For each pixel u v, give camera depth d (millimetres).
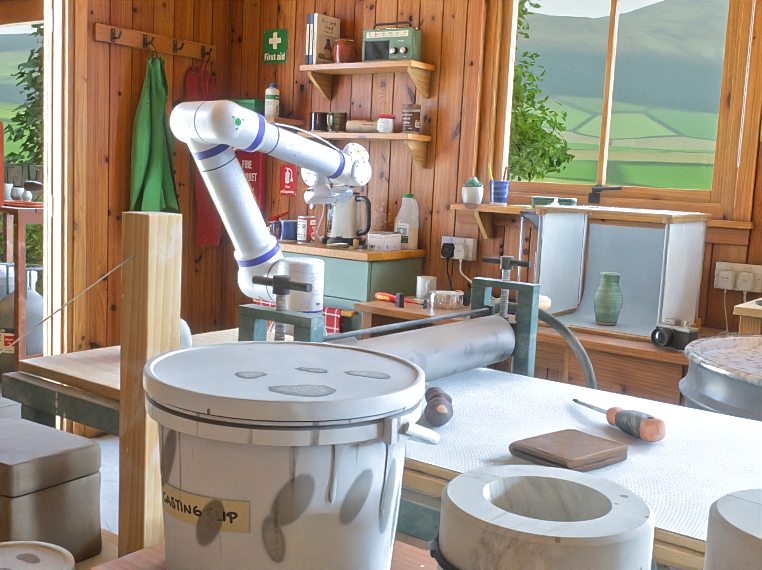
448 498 642
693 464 1044
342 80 3863
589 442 1049
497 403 1284
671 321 2544
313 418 629
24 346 4572
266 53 4114
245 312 1096
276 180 4139
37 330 4681
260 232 3052
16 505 909
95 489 991
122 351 929
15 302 4533
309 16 3740
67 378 1385
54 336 3775
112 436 3907
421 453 1033
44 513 938
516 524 597
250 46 4177
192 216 4194
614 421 1179
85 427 3832
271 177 4157
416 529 963
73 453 962
